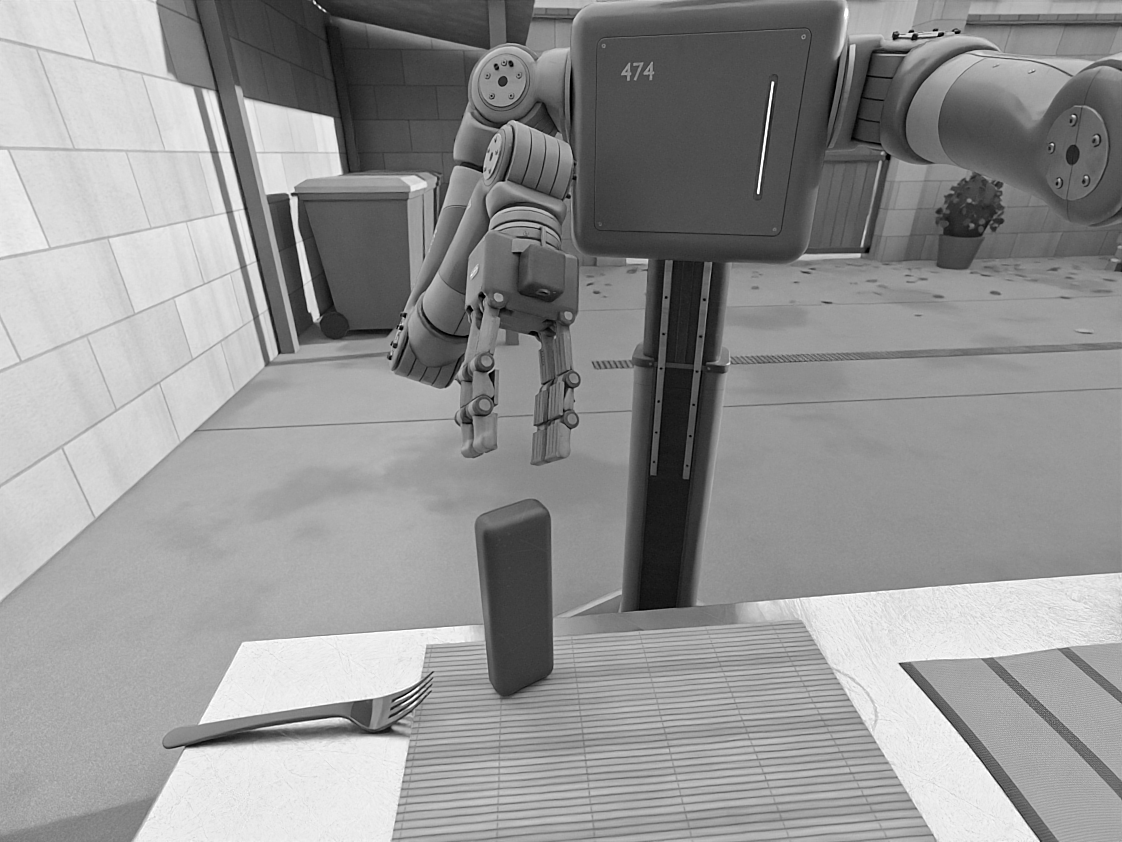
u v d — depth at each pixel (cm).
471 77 68.1
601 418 290.4
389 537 201.0
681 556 110.9
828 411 297.7
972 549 193.8
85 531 204.2
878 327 440.7
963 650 46.8
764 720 40.5
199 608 169.4
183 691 143.3
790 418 290.0
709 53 58.2
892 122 55.2
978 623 49.4
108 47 232.9
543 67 64.7
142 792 121.0
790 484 232.4
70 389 202.3
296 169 433.6
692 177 63.6
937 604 51.5
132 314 237.0
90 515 208.6
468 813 34.9
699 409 96.7
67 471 199.1
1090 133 33.4
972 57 48.8
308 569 185.4
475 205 51.8
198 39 302.0
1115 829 34.6
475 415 42.0
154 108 260.2
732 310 487.2
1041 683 43.8
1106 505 217.9
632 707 41.6
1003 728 40.4
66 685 145.4
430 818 34.6
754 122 59.8
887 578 180.7
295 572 184.1
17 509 179.2
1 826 115.7
